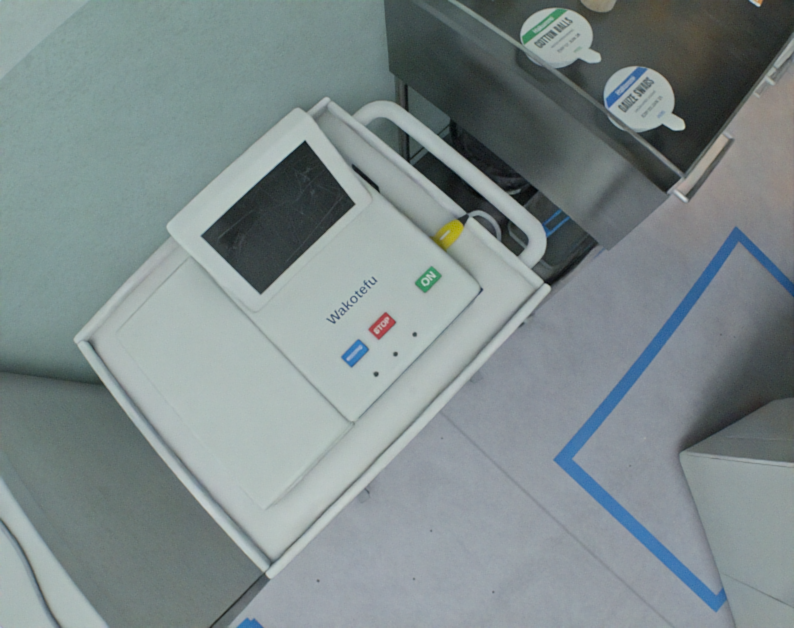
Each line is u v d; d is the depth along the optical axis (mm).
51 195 502
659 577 1232
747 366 1360
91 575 471
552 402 1347
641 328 1390
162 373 515
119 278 720
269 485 489
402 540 1270
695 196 1483
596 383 1357
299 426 502
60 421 661
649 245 1446
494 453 1319
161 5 439
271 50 624
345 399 508
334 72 773
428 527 1277
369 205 555
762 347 1372
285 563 526
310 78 738
